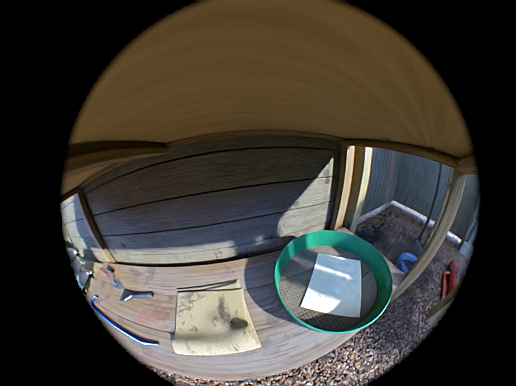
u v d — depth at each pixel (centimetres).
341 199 62.8
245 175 48.0
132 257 39.2
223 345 15.3
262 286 38.9
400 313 18.8
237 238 57.2
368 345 14.0
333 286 34.9
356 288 31.2
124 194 30.5
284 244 68.7
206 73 5.5
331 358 15.3
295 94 11.2
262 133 40.1
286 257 48.6
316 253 52.9
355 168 62.6
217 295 33.0
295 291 36.1
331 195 67.0
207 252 54.8
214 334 18.6
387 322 19.2
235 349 14.9
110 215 28.1
